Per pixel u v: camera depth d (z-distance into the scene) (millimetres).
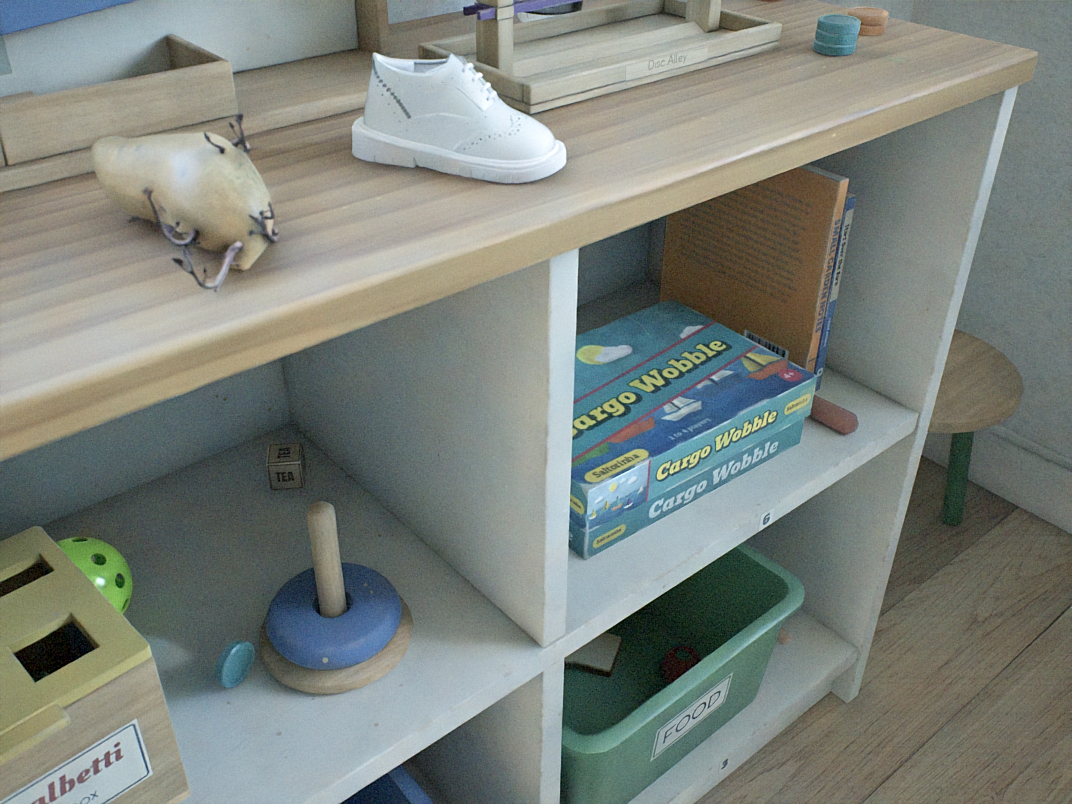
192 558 842
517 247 549
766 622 1020
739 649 992
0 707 549
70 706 562
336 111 691
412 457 821
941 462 1645
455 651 761
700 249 1074
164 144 508
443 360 728
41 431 419
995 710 1248
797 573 1241
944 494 1516
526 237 550
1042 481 1519
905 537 1507
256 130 660
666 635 1214
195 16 693
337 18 761
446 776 1011
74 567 638
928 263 959
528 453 684
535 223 553
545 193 585
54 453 854
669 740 1016
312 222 550
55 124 585
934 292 964
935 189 927
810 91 744
